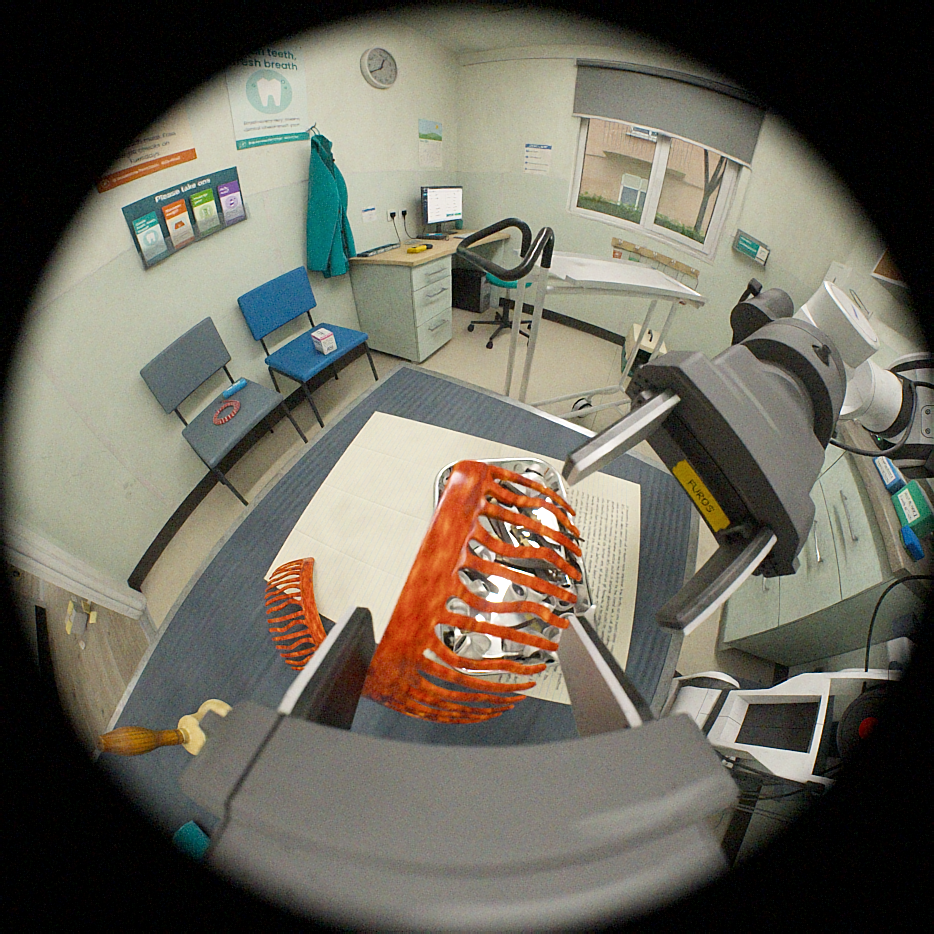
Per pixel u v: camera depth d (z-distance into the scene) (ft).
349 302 5.422
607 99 2.343
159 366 2.379
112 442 2.094
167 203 1.277
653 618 0.895
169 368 2.541
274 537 1.043
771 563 0.282
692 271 4.740
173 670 0.625
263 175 2.174
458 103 3.537
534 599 0.881
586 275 2.357
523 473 1.262
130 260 1.312
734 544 0.312
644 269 3.106
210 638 0.755
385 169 3.881
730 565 0.272
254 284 3.353
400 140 3.531
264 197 2.475
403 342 5.800
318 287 4.534
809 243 2.173
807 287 2.894
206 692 0.621
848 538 1.232
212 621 0.798
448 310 5.985
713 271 4.424
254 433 4.764
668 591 0.953
